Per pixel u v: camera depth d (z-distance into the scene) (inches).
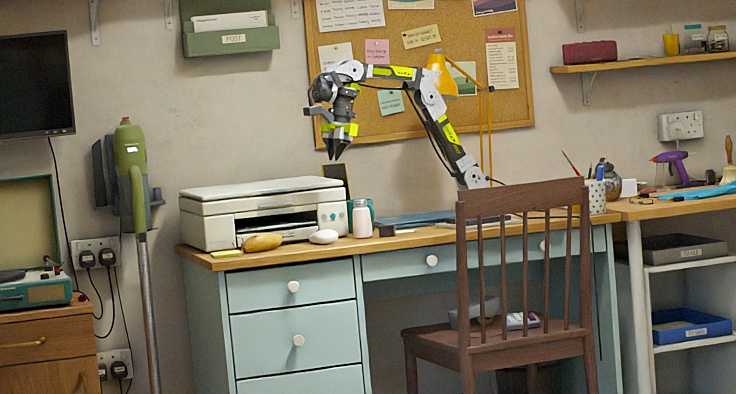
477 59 218.98
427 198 218.57
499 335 192.71
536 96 222.00
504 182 221.35
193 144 209.93
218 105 210.56
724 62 229.31
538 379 211.57
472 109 219.12
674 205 202.86
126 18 206.89
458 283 186.03
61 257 206.11
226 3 209.88
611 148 225.28
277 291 190.50
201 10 209.07
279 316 190.70
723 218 230.38
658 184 227.43
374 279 193.54
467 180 198.64
